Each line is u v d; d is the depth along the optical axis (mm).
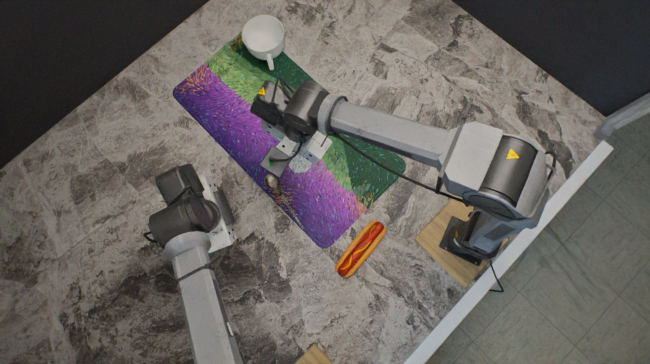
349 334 764
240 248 817
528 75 896
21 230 847
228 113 898
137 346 774
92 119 911
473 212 692
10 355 779
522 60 907
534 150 408
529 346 1529
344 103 483
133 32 885
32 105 829
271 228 826
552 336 1535
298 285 793
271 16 880
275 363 756
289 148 621
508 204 388
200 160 873
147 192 858
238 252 815
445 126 871
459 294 776
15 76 756
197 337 389
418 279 787
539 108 874
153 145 887
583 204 1667
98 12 787
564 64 841
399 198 832
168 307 792
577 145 847
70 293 807
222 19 970
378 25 948
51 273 819
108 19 815
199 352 381
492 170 400
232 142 879
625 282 1577
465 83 897
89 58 849
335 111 480
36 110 845
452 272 775
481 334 1547
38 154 893
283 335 769
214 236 613
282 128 637
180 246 437
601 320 1543
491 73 901
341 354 755
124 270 815
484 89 891
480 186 397
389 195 835
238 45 945
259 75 921
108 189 864
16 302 806
